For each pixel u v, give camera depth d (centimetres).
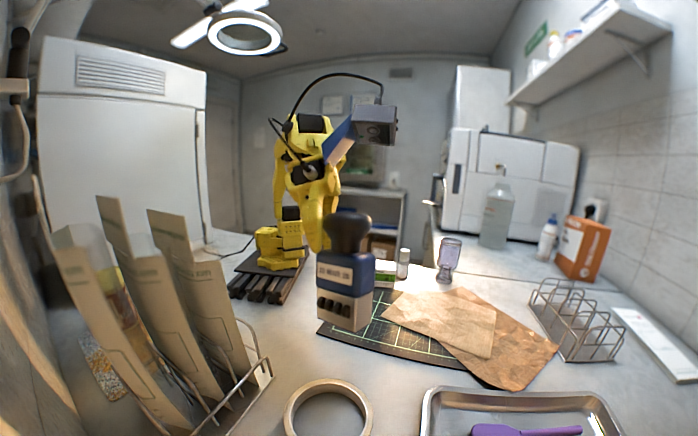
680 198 19.4
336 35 173.2
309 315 35.2
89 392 12.7
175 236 14.2
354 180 258.1
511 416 16.3
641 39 19.0
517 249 69.1
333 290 18.7
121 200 32.5
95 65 20.1
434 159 221.5
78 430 7.5
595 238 39.9
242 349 18.5
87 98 21.3
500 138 68.7
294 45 190.6
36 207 31.4
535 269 52.7
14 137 19.2
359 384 22.7
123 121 29.3
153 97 33.9
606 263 44.1
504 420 16.0
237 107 278.4
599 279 43.7
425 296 40.8
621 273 37.2
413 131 220.7
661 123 22.2
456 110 146.6
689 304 14.9
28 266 17.4
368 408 18.1
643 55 21.7
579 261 43.4
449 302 38.5
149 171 37.6
